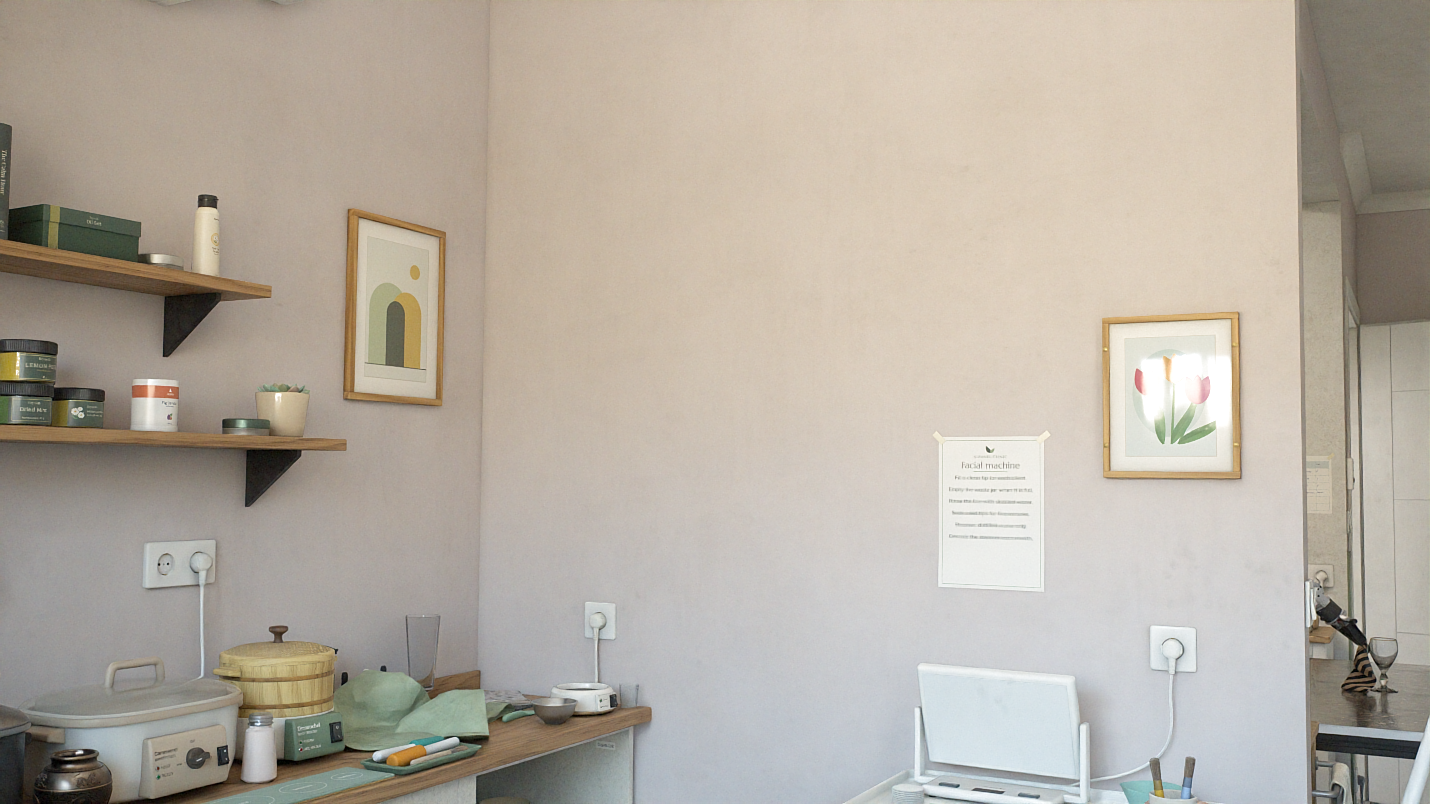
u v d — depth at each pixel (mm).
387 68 2944
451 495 3109
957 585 2647
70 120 2249
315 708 2360
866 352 2766
